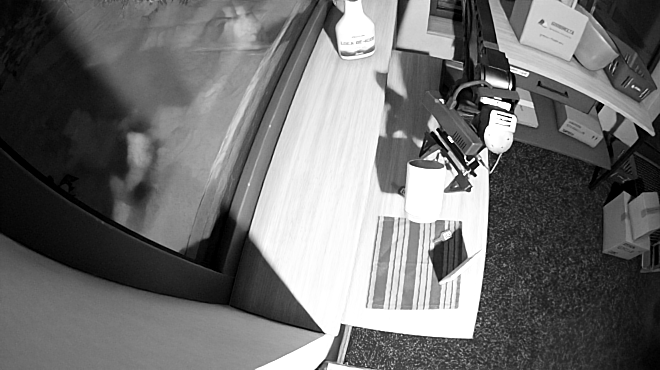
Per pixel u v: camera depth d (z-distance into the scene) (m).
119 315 0.145
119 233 0.251
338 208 0.597
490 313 1.292
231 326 0.308
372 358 1.287
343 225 0.582
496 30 0.946
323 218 0.592
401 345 1.298
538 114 1.379
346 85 0.723
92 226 0.209
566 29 0.718
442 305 0.612
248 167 0.587
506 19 0.983
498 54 0.443
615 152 1.448
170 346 0.140
